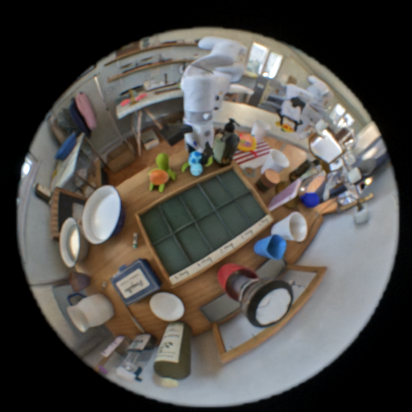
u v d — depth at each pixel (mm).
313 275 242
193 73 160
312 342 58
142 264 285
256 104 1366
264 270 355
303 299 163
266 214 398
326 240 318
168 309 294
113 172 1209
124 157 1094
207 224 371
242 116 597
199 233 362
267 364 71
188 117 233
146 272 280
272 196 435
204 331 283
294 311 153
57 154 321
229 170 432
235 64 207
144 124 1388
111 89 441
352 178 112
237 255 365
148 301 296
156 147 1355
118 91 559
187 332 235
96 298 220
